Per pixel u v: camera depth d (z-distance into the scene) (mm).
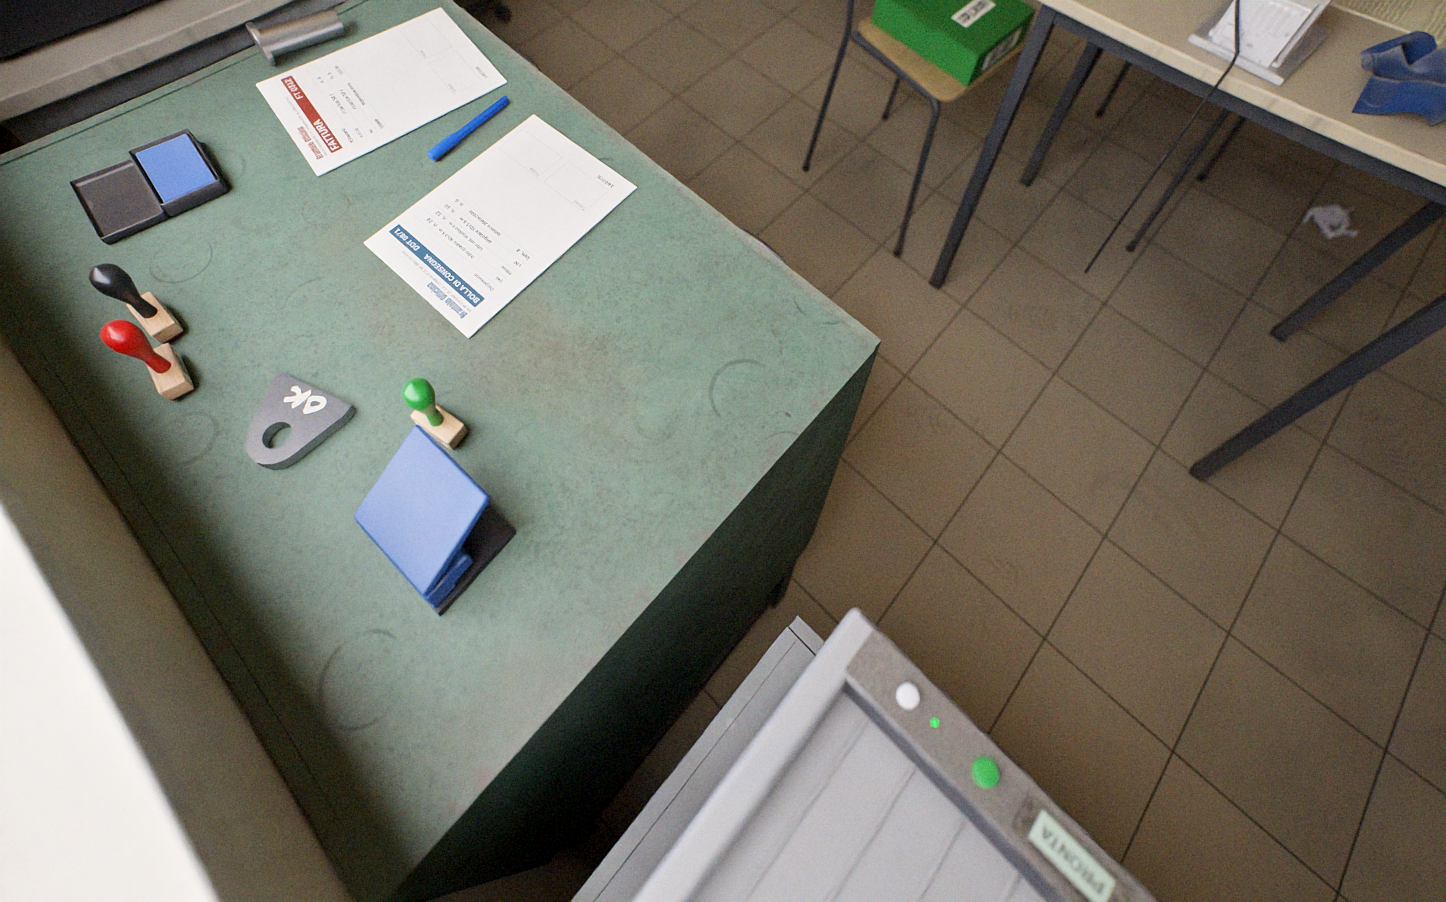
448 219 758
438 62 887
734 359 682
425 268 724
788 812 436
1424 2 1140
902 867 423
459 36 914
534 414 649
